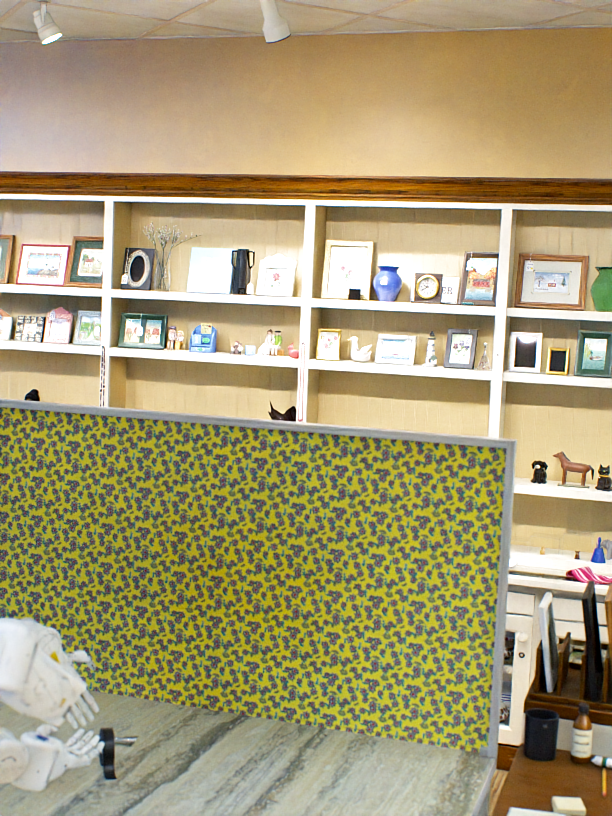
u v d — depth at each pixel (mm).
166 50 5362
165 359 5468
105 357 5337
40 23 4523
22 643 1946
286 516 2993
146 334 5380
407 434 2860
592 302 4853
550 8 4519
